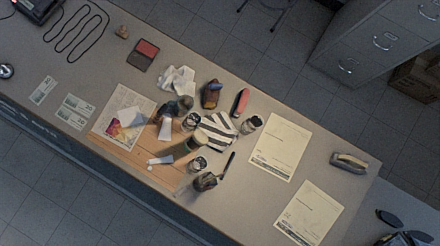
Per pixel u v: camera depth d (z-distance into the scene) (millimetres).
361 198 1726
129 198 2649
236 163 1751
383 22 2175
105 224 2621
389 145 2708
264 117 1785
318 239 1696
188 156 1755
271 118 1783
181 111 1703
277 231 1703
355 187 1733
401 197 1847
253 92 1804
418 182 2667
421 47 2176
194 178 1734
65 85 1809
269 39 2834
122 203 2643
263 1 2882
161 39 1846
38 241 2603
